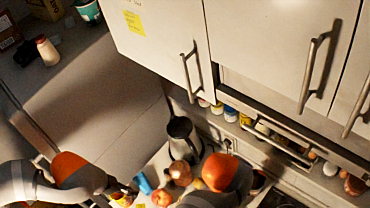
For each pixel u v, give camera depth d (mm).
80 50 952
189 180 1327
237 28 528
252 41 525
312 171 1115
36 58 974
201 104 1376
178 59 752
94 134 1162
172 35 692
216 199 804
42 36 860
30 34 1090
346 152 568
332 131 568
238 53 577
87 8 951
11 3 1279
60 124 996
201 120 1418
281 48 487
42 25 1114
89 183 887
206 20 571
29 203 1944
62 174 863
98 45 984
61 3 1097
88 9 956
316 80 479
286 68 512
